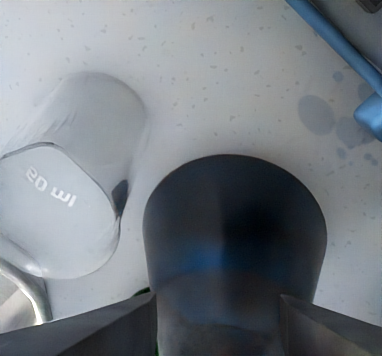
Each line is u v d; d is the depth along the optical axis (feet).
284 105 0.601
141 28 0.597
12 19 0.627
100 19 0.603
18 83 0.665
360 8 0.451
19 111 0.684
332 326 0.327
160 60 0.610
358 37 0.476
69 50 0.629
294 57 0.574
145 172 0.683
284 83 0.590
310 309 0.386
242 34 0.575
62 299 0.823
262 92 0.600
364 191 0.628
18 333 0.311
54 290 0.818
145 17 0.591
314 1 0.481
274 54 0.578
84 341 0.297
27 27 0.628
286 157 0.630
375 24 0.454
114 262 0.765
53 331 0.316
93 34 0.613
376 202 0.631
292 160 0.630
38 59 0.644
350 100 0.582
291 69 0.581
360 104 0.531
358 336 0.300
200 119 0.632
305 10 0.482
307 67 0.576
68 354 0.277
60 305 0.830
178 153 0.660
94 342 0.312
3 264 0.702
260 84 0.596
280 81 0.590
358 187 0.627
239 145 0.637
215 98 0.616
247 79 0.597
